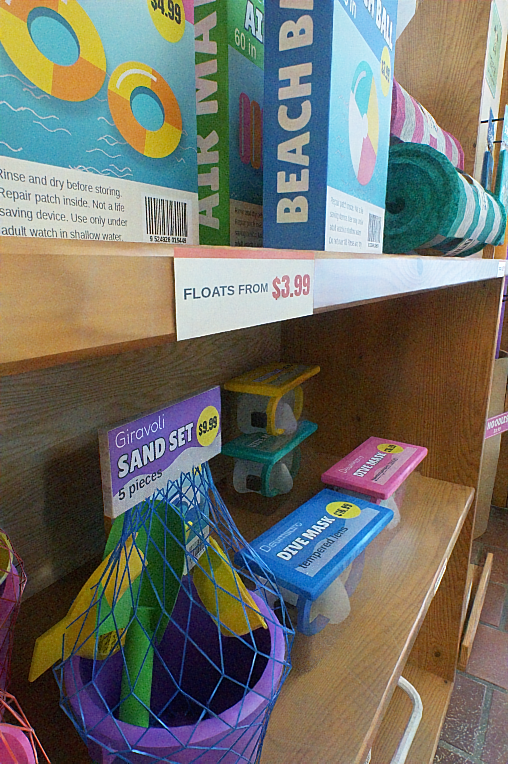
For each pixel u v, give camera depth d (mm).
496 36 998
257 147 397
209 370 853
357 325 954
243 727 296
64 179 250
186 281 117
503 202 931
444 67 852
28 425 569
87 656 344
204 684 437
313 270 174
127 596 339
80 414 630
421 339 893
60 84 241
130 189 289
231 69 350
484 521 1677
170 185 317
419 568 657
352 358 974
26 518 583
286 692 467
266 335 1003
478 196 608
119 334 102
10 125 223
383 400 956
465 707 1042
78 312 93
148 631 327
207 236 382
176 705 439
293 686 473
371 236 411
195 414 339
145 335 109
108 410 669
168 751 285
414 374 913
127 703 319
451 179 474
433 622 994
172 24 300
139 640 323
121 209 285
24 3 221
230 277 132
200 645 434
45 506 603
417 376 910
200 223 383
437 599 979
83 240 95
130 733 289
